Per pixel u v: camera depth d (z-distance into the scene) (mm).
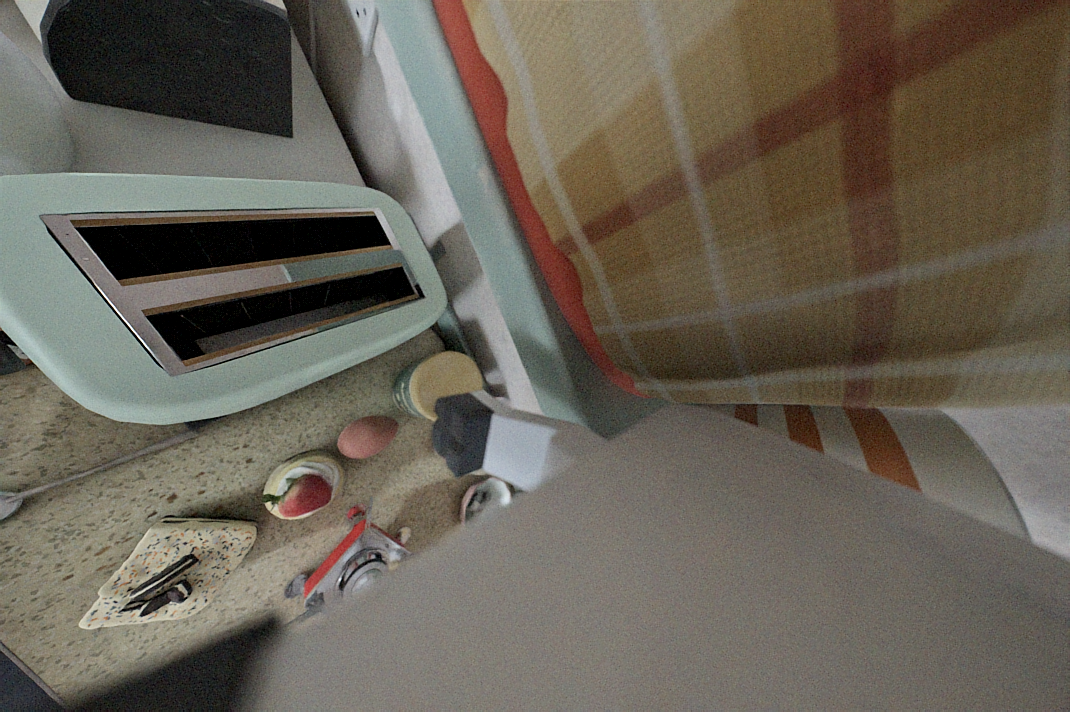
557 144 57
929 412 99
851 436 103
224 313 199
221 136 329
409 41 70
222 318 206
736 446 53
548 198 65
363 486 373
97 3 209
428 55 68
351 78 398
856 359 54
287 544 311
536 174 64
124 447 244
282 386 206
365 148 449
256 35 262
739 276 51
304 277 213
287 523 313
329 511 342
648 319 68
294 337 203
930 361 52
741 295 52
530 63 56
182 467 266
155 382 155
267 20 255
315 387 351
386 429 360
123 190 157
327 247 282
